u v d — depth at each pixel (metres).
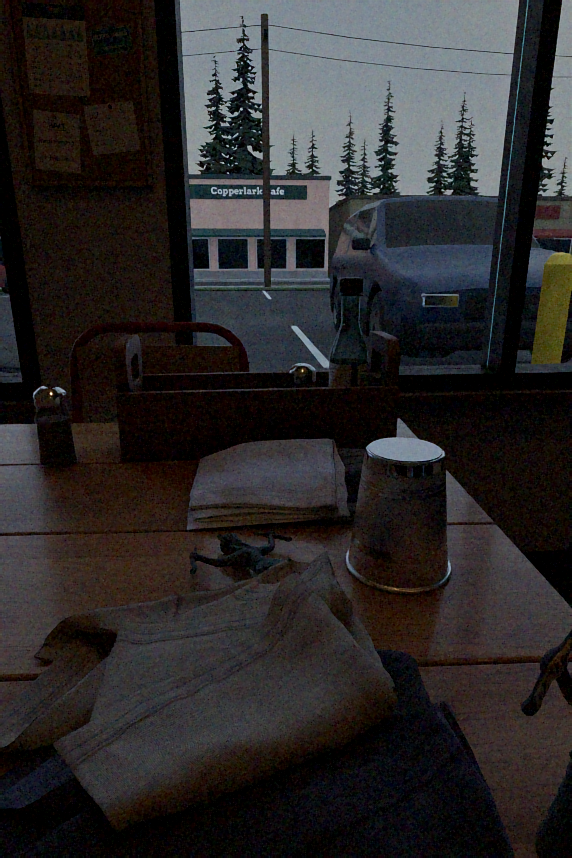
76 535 0.428
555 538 1.638
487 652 0.298
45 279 1.300
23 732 0.234
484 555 0.397
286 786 0.183
